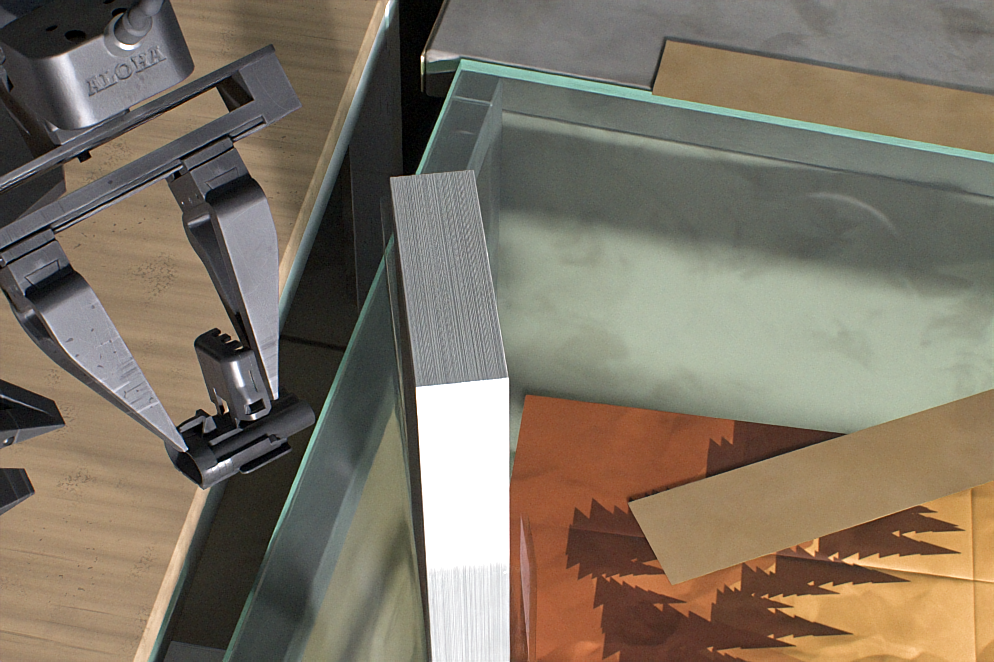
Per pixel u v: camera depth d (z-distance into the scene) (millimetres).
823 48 1083
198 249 704
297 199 988
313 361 2170
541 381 1261
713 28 1093
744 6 1107
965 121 1042
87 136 637
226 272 697
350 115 1070
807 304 1149
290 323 2208
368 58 1096
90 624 813
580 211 1137
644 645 814
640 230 1137
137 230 970
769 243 1119
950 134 1035
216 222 666
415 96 2309
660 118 1068
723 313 1172
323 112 1033
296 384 2146
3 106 1018
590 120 1082
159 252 960
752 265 1136
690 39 1086
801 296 1145
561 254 1168
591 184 1118
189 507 855
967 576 841
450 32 1086
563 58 1072
